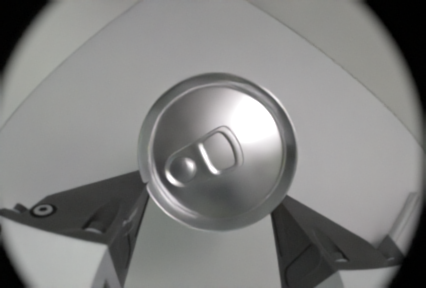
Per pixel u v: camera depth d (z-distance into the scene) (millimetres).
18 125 402
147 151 93
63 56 424
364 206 323
